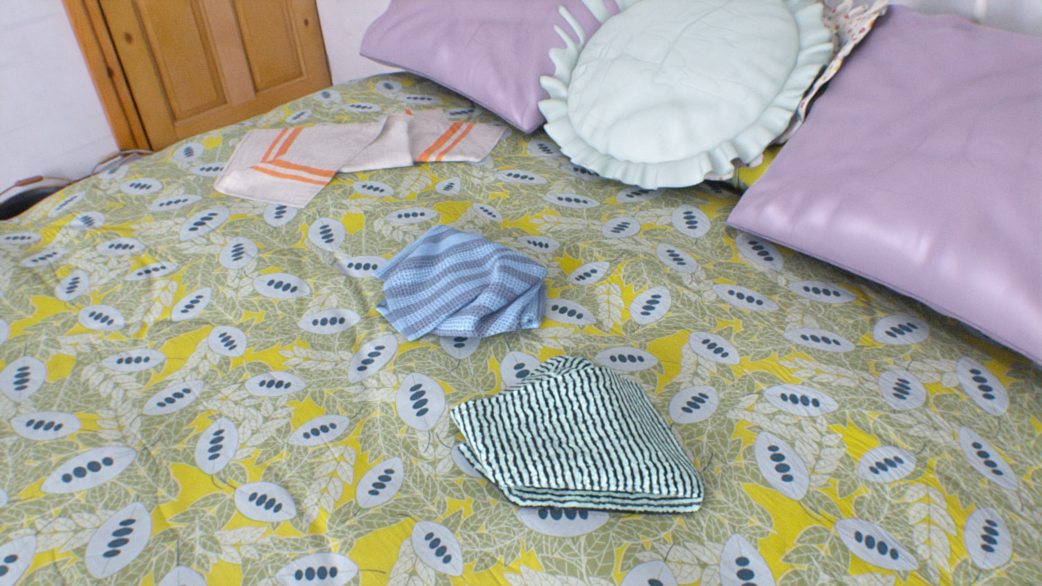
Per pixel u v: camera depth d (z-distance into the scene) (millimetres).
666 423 956
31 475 931
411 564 827
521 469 859
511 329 1074
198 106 2772
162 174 1468
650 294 1121
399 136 1467
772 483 896
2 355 1102
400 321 1089
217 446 962
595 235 1231
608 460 867
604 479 859
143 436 976
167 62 2641
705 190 1375
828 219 1114
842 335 1079
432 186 1374
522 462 864
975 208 1023
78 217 1376
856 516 876
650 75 1338
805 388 988
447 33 1586
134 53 2560
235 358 1078
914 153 1084
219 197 1377
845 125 1166
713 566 832
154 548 857
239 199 1369
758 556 842
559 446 881
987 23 1370
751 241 1229
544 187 1351
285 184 1387
